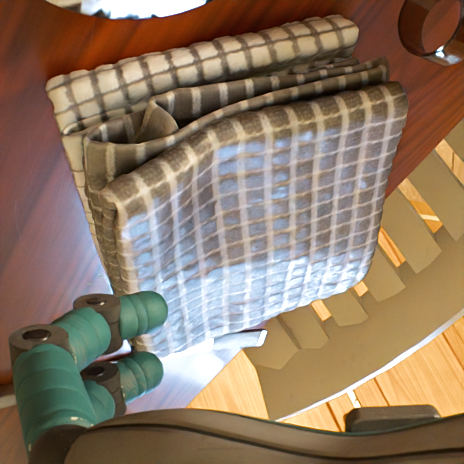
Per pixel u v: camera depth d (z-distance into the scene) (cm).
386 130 29.0
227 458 8.2
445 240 52.2
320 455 8.2
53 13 23.0
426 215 203.7
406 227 54.0
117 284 28.2
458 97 40.6
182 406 60.3
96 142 23.1
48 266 34.7
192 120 25.9
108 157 23.2
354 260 35.8
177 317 31.5
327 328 58.6
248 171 27.0
